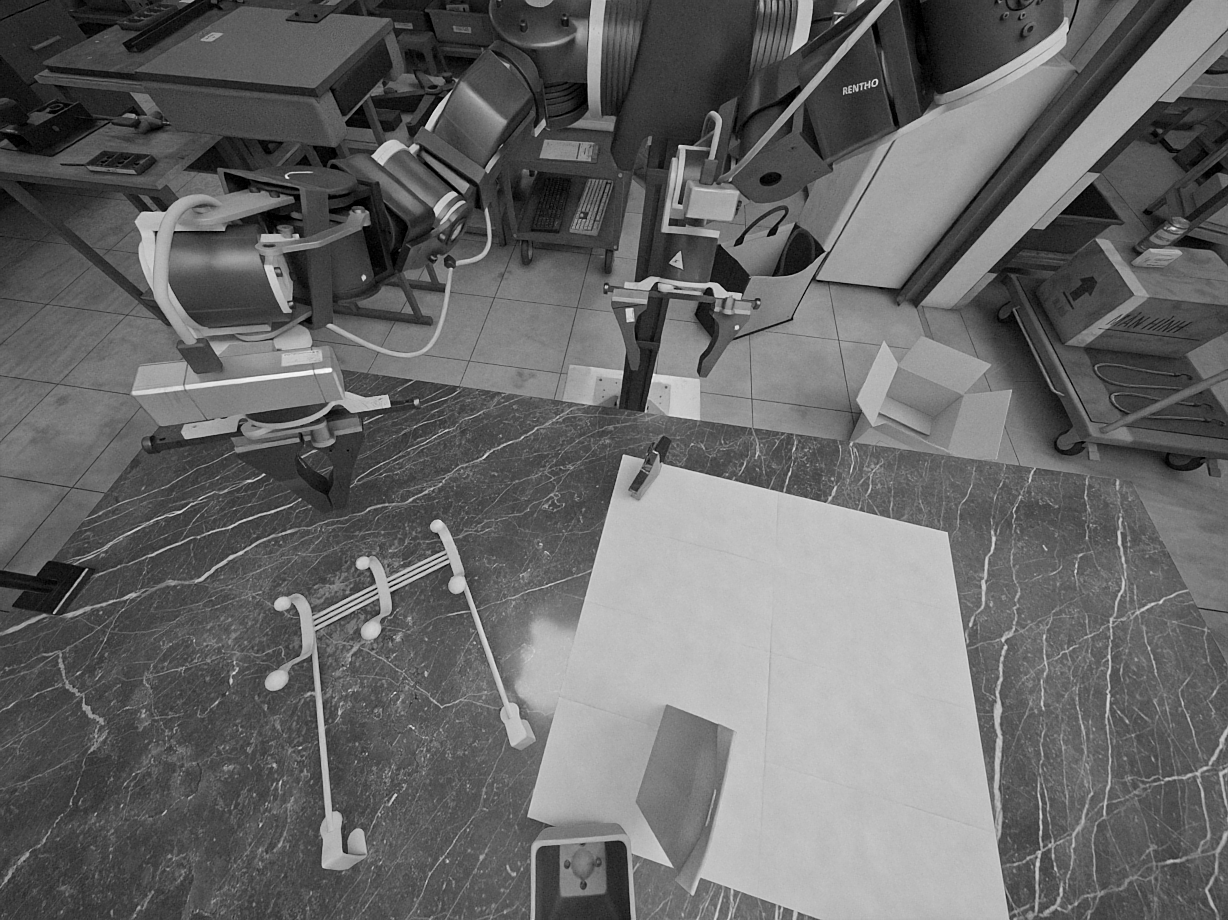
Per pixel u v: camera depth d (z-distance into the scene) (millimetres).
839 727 478
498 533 584
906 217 1687
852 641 523
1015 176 1485
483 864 417
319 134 1084
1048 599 552
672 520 597
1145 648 525
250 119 1077
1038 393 1710
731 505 610
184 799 438
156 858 415
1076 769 463
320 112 1040
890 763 462
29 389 1639
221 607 531
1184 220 1418
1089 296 1535
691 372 1735
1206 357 1823
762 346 1813
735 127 379
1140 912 408
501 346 1789
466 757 459
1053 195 1493
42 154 1254
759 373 1738
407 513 596
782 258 1482
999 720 484
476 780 449
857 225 1744
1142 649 524
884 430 1378
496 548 574
